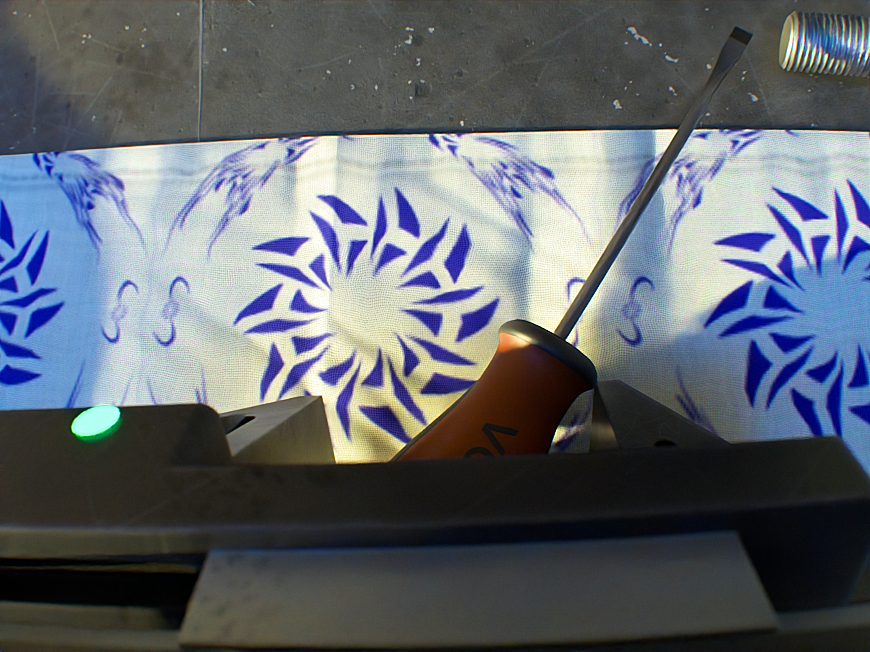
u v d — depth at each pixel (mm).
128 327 127
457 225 125
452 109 131
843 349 113
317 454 100
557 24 133
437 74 133
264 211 129
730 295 117
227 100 136
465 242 124
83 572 55
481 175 126
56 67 143
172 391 123
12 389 126
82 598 53
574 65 130
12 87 144
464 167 127
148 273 129
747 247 118
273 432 78
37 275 131
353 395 120
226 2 142
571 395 99
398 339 121
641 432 90
